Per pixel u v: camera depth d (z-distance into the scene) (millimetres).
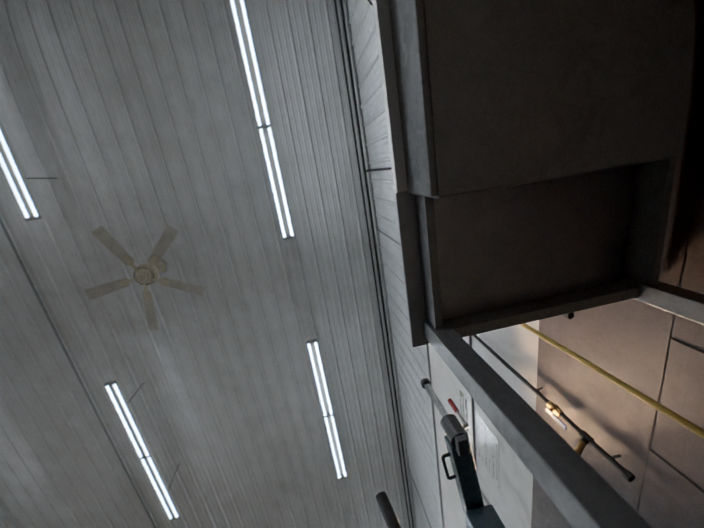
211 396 5043
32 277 4165
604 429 1197
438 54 533
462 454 1478
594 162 629
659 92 606
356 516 6263
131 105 3769
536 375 1554
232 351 4871
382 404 5554
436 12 515
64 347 4468
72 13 3431
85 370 4632
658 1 557
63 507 5260
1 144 3210
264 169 4189
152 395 4892
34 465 4961
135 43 3604
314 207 4422
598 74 580
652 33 572
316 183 4333
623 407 1095
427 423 3920
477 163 597
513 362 1738
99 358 4609
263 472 5606
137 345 4620
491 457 2250
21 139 3712
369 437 5723
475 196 774
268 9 3689
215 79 3817
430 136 576
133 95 3746
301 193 4334
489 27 532
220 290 4566
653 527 1056
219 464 5444
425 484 4773
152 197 4094
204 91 3826
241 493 5694
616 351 1081
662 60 589
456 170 595
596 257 874
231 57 3775
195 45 3690
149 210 4134
